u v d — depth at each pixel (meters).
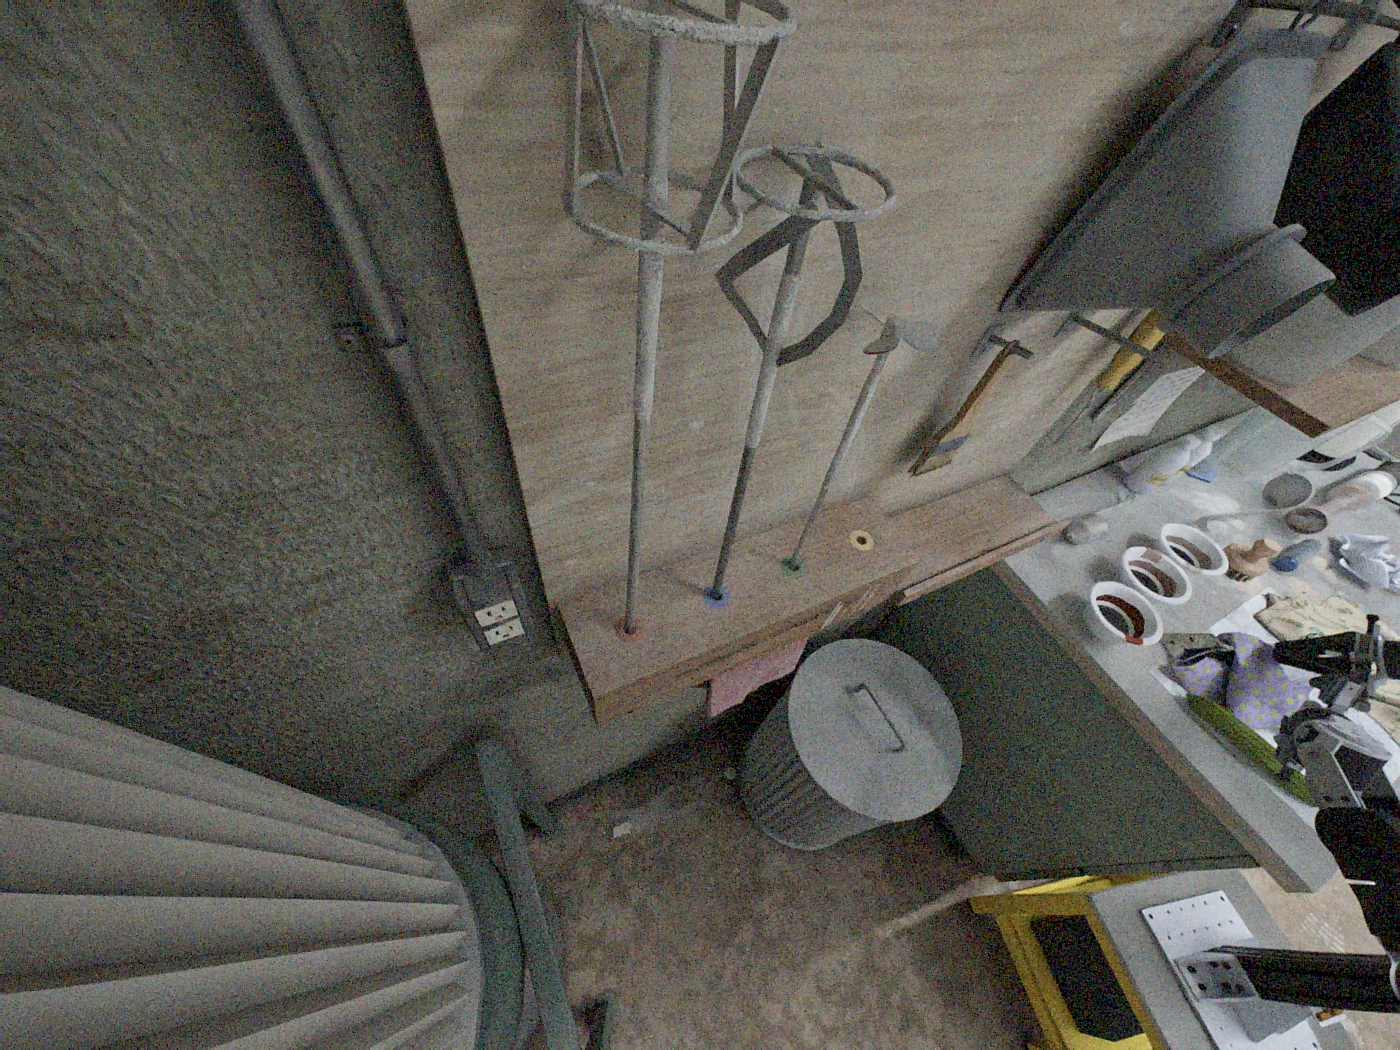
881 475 0.680
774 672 0.862
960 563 0.776
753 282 0.353
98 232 0.216
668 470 0.472
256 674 0.465
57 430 0.262
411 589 0.469
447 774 0.875
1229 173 0.363
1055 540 1.074
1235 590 1.055
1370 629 0.816
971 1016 1.303
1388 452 1.628
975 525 0.824
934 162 0.343
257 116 0.209
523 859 0.679
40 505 0.285
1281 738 0.715
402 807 0.584
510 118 0.228
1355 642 0.807
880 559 0.654
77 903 0.161
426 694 0.631
